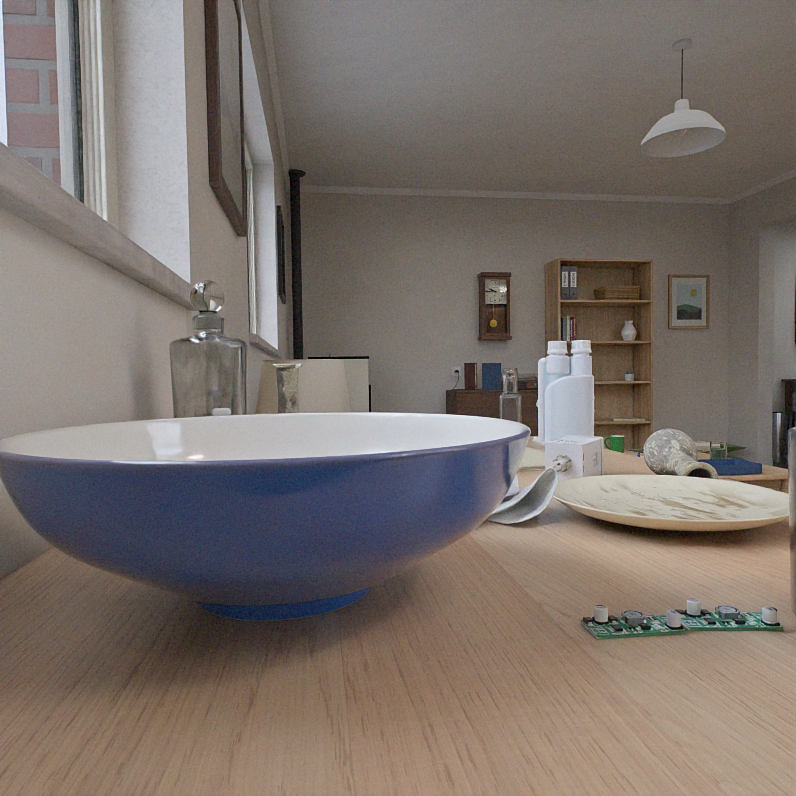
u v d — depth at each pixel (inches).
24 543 17.86
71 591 14.08
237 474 8.44
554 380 40.63
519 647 10.86
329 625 11.94
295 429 19.39
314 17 109.84
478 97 142.31
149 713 8.87
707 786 7.14
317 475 8.67
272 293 141.60
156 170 42.28
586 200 221.27
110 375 25.64
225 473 8.42
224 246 59.46
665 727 8.34
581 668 10.05
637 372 222.74
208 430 18.45
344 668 10.16
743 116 154.95
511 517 20.53
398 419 18.82
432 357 215.42
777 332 233.92
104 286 25.12
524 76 132.61
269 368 57.04
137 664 10.41
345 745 8.03
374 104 145.20
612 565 15.43
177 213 42.58
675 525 17.14
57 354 20.40
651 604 12.79
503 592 13.62
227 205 57.81
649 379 214.83
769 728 8.28
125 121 41.88
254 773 7.49
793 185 198.58
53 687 9.67
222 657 10.63
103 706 9.08
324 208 208.28
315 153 176.33
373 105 145.73
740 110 151.37
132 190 42.11
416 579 14.57
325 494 8.82
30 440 13.30
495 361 218.69
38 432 13.79
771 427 217.58
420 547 10.40
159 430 17.45
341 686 9.57
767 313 215.74
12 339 17.39
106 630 11.85
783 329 234.23
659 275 226.30
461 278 215.85
